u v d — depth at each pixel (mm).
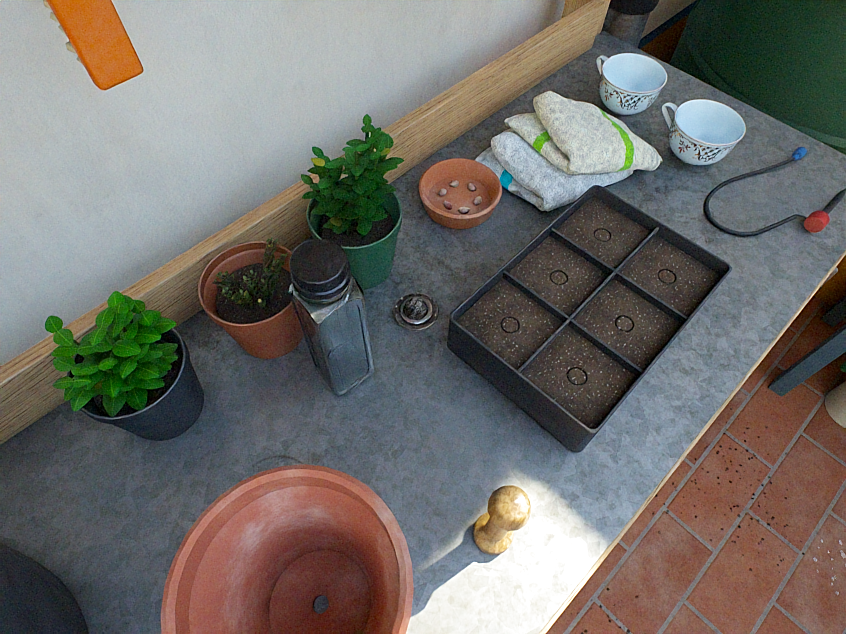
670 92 793
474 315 541
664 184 696
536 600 447
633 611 1198
